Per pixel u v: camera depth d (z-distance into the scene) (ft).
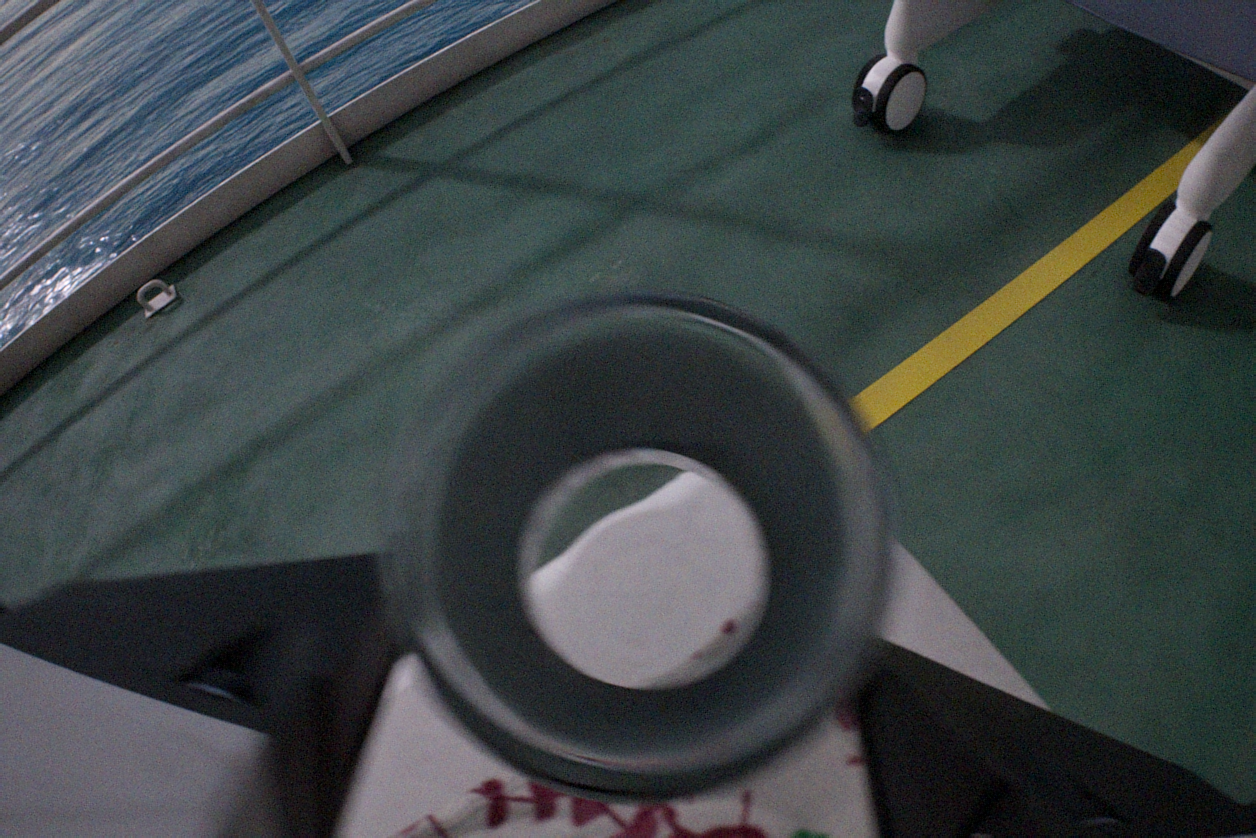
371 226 4.566
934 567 2.666
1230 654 2.188
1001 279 3.286
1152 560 2.452
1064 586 2.499
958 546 2.685
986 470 2.817
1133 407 2.791
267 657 0.228
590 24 5.380
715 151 4.201
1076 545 2.565
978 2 3.649
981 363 3.077
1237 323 2.858
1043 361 3.009
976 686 0.323
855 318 3.352
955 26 3.666
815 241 3.657
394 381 3.784
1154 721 2.160
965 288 3.304
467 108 5.078
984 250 3.398
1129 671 2.274
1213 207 2.659
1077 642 2.381
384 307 4.111
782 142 4.124
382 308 4.111
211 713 0.173
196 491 3.709
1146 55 3.960
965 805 0.242
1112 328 3.009
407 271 4.233
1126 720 2.192
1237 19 2.497
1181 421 2.701
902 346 3.215
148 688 0.174
